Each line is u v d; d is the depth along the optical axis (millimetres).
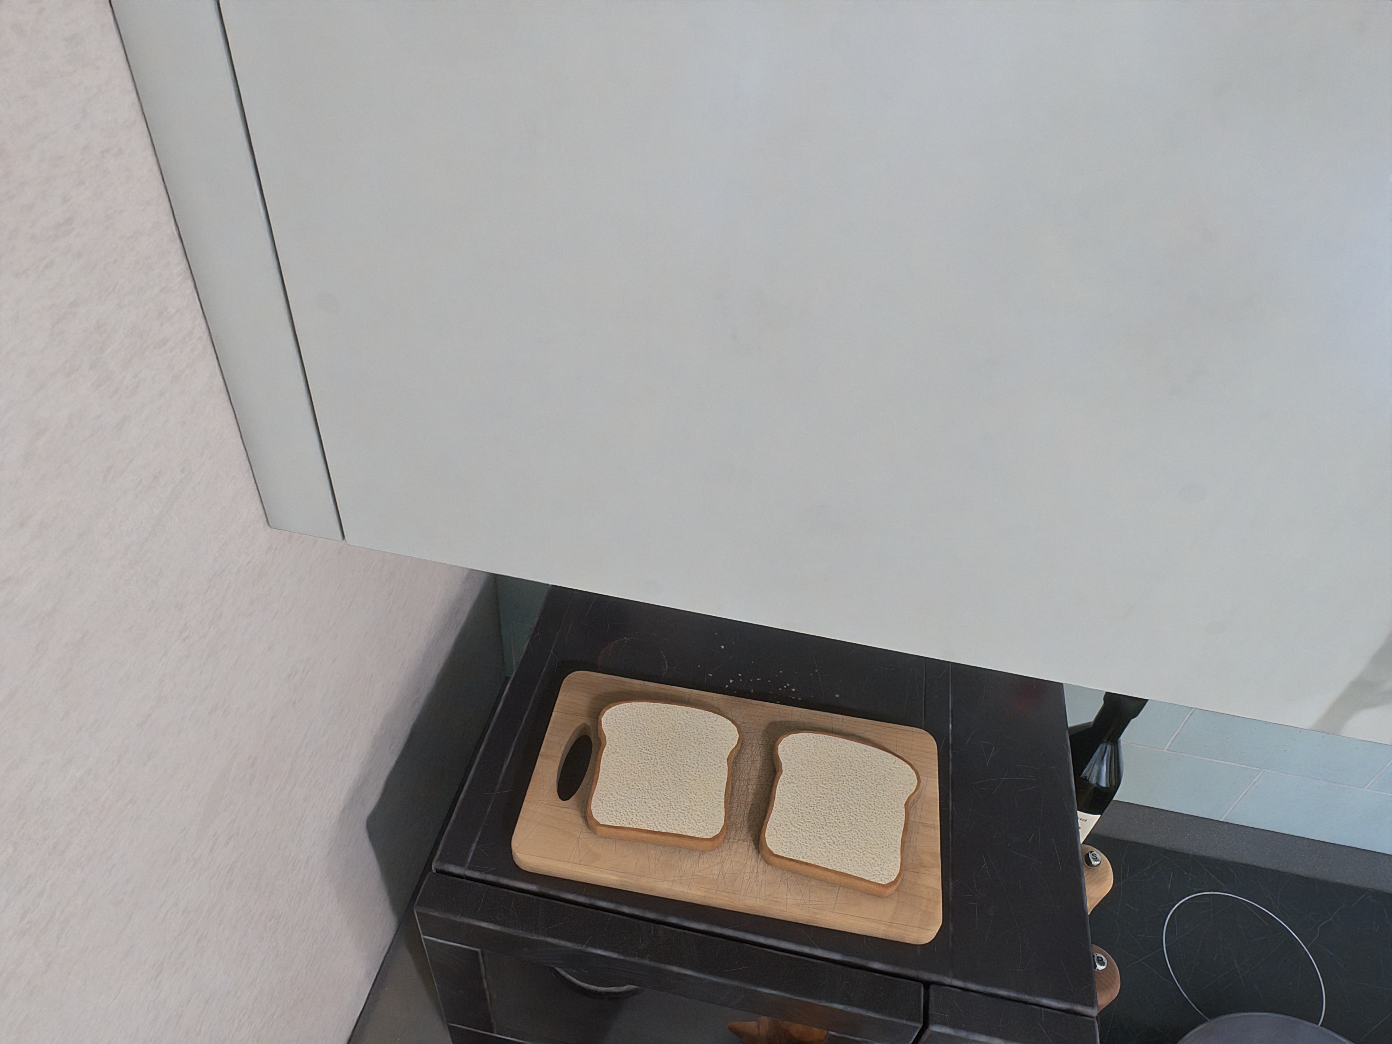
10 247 343
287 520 542
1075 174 334
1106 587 453
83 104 363
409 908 919
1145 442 398
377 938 859
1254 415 380
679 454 452
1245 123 312
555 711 752
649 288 397
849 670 822
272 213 409
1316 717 481
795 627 514
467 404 457
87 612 417
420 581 807
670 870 662
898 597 484
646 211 375
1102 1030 869
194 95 382
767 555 483
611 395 437
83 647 418
